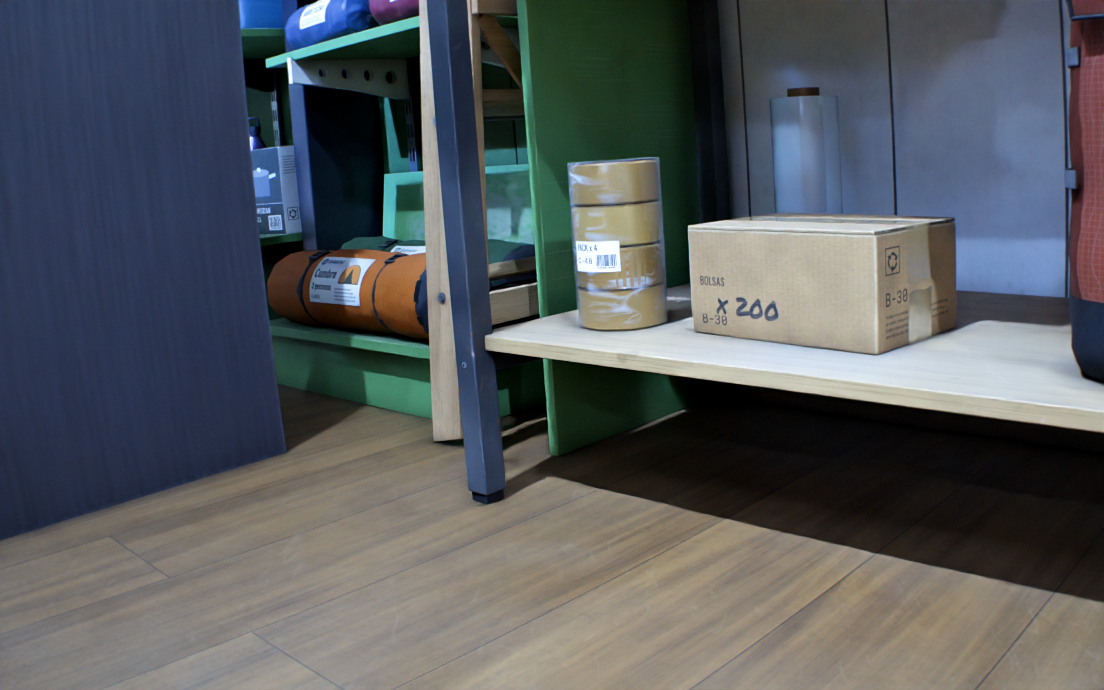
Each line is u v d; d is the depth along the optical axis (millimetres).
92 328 1235
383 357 1685
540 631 869
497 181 1863
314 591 980
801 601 882
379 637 874
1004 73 1190
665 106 1473
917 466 1211
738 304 1040
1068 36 1119
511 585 970
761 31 1437
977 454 1232
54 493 1209
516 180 1826
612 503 1179
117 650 860
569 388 1378
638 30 1414
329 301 1705
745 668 774
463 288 1153
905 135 1310
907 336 954
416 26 1536
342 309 1686
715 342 1038
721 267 1048
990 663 733
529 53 1266
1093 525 968
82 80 1189
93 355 1239
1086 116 713
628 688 760
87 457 1242
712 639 828
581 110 1345
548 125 1303
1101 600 806
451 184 1132
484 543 1083
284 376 1951
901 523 1037
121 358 1270
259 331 1433
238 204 1387
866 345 926
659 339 1076
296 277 1792
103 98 1214
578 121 1342
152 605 957
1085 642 741
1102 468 1130
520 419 1584
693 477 1248
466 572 1008
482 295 1165
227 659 841
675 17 1473
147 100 1262
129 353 1279
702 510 1132
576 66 1330
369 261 1658
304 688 787
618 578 968
